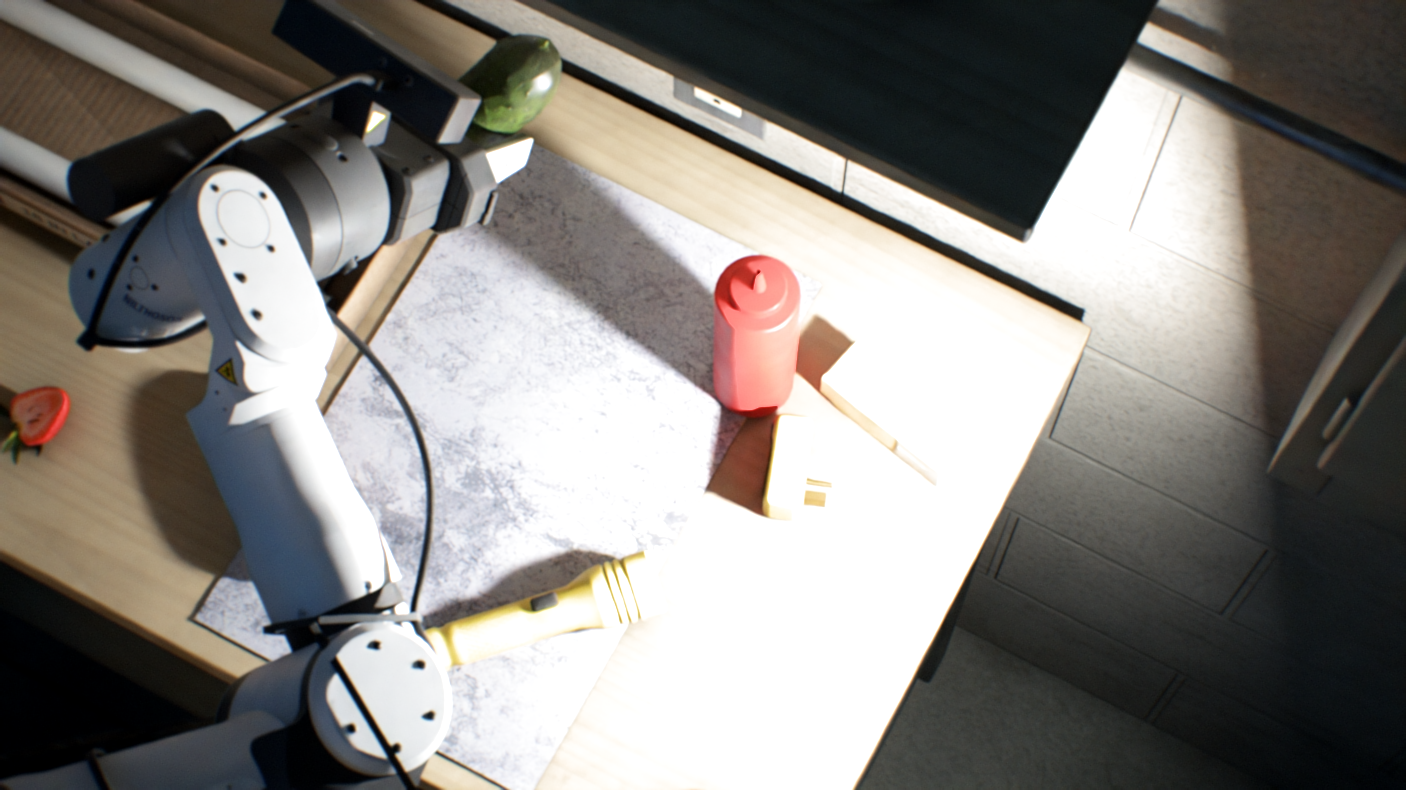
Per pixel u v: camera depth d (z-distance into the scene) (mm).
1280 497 1891
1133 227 1630
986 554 2348
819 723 1642
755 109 1178
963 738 2552
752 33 1181
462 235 1764
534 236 1764
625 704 1646
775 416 1719
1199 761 2544
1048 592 2354
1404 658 2051
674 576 1678
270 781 1226
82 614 2349
